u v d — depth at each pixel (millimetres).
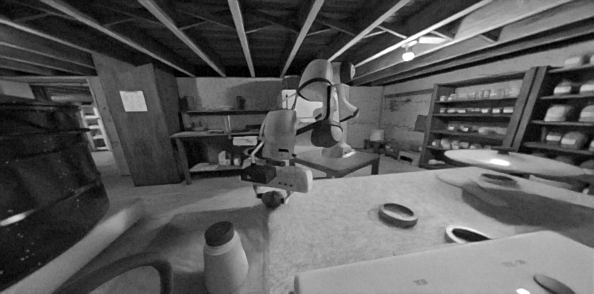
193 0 961
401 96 3040
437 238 306
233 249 220
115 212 319
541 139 1539
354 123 3666
